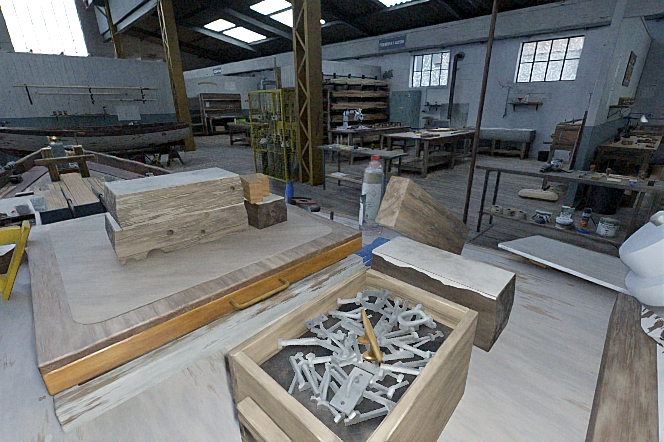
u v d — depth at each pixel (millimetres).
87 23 14768
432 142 6448
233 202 844
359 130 7998
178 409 515
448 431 478
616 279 821
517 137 8458
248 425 368
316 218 980
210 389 550
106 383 509
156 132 7331
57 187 3424
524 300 793
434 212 781
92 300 579
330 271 840
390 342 449
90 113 8928
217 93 15334
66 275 664
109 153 8992
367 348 449
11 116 7873
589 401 523
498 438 467
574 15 4034
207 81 14895
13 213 2572
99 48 15280
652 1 3538
